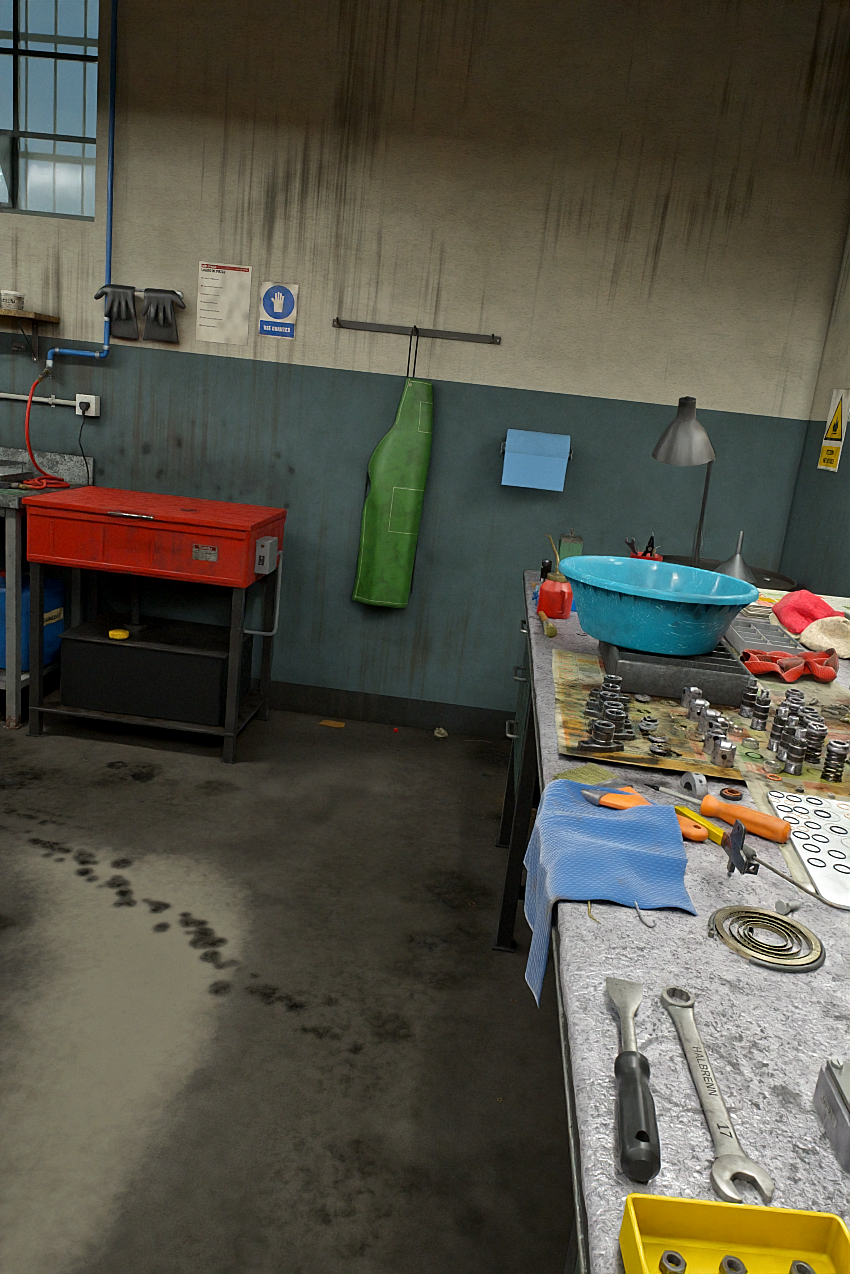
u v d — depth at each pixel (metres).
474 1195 1.629
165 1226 1.504
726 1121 0.621
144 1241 1.474
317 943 2.321
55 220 3.578
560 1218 1.602
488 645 3.819
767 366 3.476
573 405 3.570
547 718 1.431
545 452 3.453
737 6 3.214
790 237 3.368
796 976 0.810
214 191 3.503
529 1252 1.530
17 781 3.025
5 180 3.571
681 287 3.439
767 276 3.405
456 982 2.226
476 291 3.505
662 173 3.356
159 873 2.564
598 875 0.927
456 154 3.401
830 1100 0.628
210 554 3.176
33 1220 1.489
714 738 1.336
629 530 3.661
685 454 2.259
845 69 3.230
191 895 2.473
